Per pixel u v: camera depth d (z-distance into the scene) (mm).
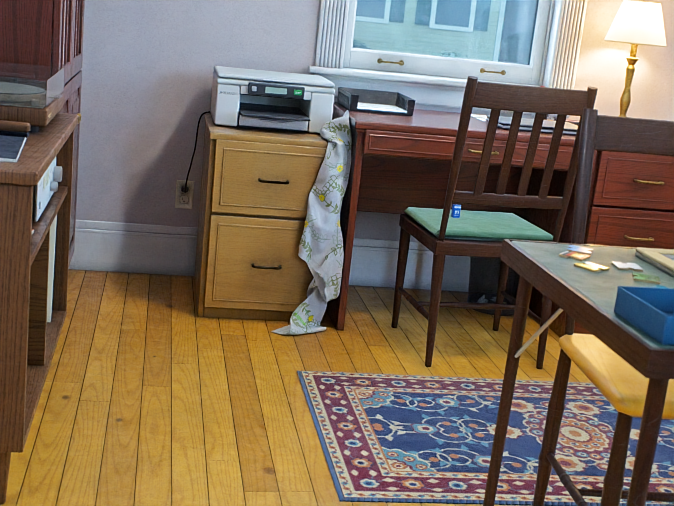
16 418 2176
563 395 2393
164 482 2435
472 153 3603
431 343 3402
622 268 1830
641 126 2365
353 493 2465
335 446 2716
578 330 3855
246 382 3115
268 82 3700
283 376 3196
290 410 2938
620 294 1532
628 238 3742
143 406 2859
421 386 3218
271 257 3658
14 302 2115
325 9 4028
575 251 1929
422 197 4249
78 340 3325
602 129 2348
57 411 2768
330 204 3593
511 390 2017
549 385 3350
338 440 2755
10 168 2063
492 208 4309
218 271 3640
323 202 3597
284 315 3738
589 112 2328
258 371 3217
